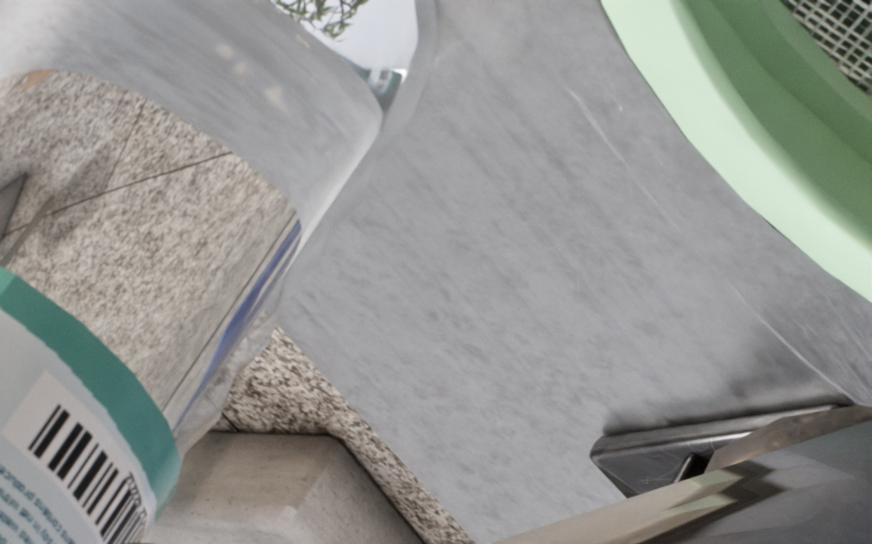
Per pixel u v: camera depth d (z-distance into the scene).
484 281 0.463
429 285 0.472
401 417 0.517
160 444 0.355
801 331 0.434
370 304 0.486
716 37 0.213
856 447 0.074
